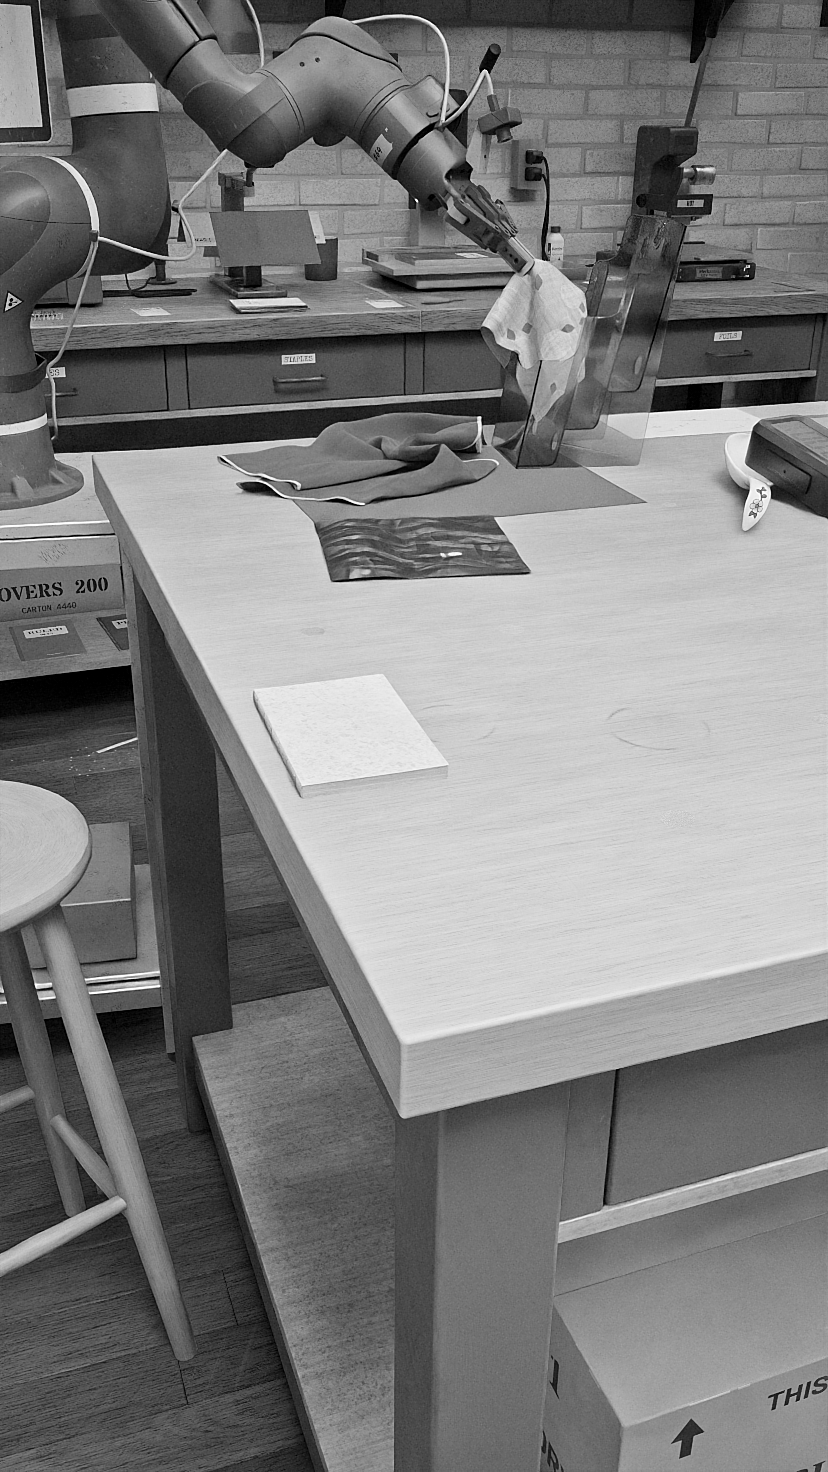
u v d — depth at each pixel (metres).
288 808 0.747
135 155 1.576
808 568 1.129
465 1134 0.644
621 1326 1.057
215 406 2.684
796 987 0.633
